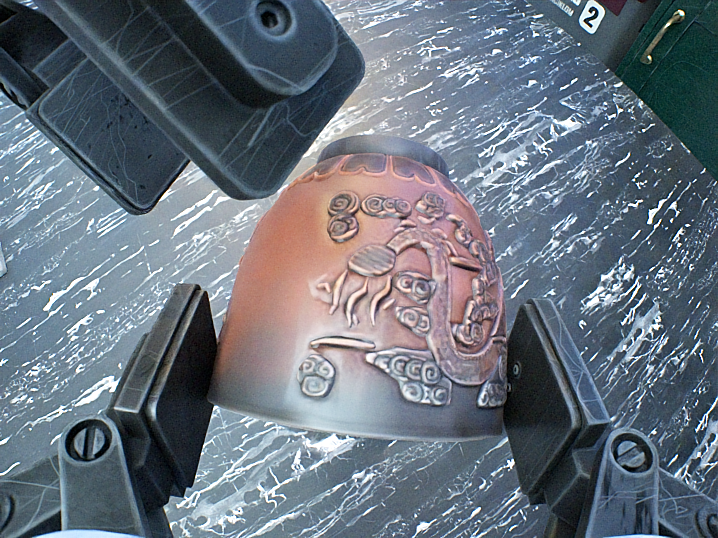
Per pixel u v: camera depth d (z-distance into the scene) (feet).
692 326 1.526
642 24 2.584
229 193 0.187
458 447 1.332
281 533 1.197
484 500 1.264
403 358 0.251
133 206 0.314
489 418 0.278
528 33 2.146
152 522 0.227
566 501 0.234
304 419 0.241
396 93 1.876
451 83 1.925
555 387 0.258
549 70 2.030
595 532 0.170
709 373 1.448
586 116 1.920
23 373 1.312
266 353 0.266
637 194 1.762
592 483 0.203
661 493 0.201
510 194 1.705
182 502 1.208
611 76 2.076
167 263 1.518
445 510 1.249
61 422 1.262
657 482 0.190
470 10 2.185
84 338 1.388
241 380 0.270
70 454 0.194
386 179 0.310
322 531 1.208
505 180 1.729
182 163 0.333
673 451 1.323
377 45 2.001
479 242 0.314
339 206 0.292
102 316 1.425
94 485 0.176
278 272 0.287
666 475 0.211
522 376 0.315
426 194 0.305
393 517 1.236
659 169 1.837
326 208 0.297
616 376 1.437
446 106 1.864
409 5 2.160
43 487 0.184
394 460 1.309
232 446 1.296
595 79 2.046
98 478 0.180
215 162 0.168
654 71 2.375
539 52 2.083
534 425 0.282
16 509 0.173
